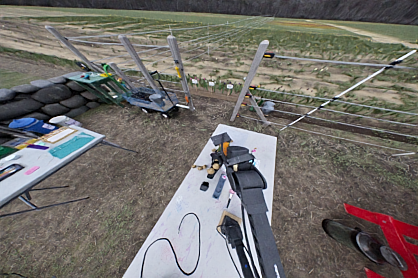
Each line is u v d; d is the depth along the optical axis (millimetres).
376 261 751
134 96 1986
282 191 1285
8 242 979
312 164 1529
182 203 651
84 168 1467
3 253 933
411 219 1111
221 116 2278
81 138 998
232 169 219
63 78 1927
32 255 926
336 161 1564
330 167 1500
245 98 2577
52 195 1241
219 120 2187
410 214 1139
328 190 1296
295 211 1151
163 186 1315
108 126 2044
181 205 644
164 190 1285
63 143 954
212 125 2082
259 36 10285
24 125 1466
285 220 1099
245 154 234
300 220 1099
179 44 7583
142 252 513
